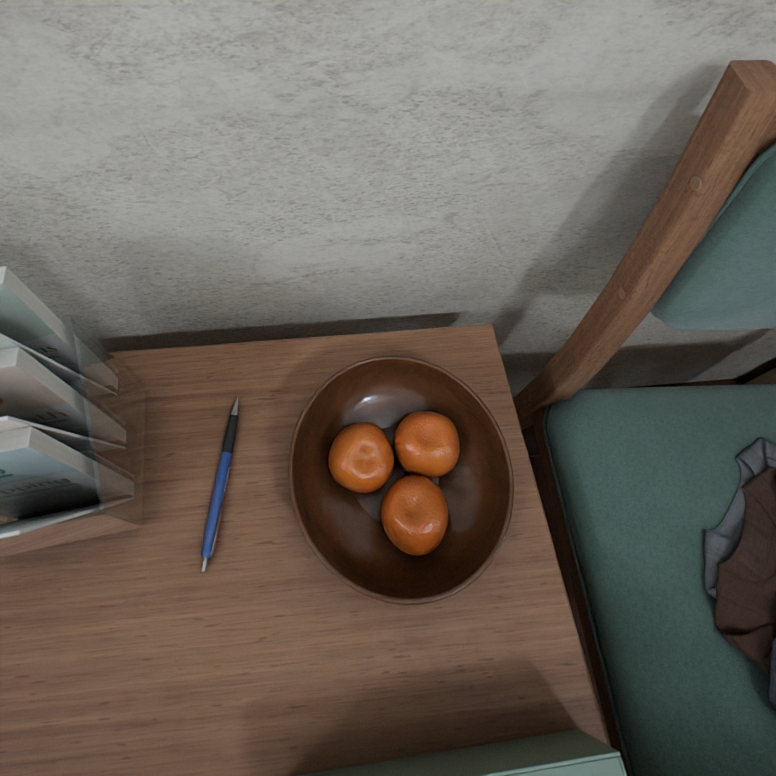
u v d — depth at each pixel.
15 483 0.371
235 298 0.574
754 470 0.547
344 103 0.357
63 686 0.404
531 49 0.333
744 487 0.538
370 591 0.398
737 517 0.524
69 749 0.384
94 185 0.404
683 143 0.421
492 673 0.410
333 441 0.482
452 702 0.400
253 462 0.500
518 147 0.408
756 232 0.369
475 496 0.469
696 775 0.423
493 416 0.526
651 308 0.456
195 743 0.386
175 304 0.574
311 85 0.342
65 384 0.374
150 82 0.329
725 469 0.553
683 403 0.602
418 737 0.389
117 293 0.544
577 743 0.361
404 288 0.587
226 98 0.345
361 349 0.567
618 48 0.338
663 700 0.452
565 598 0.439
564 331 0.733
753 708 0.443
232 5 0.291
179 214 0.442
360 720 0.394
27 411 0.373
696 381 1.002
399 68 0.336
